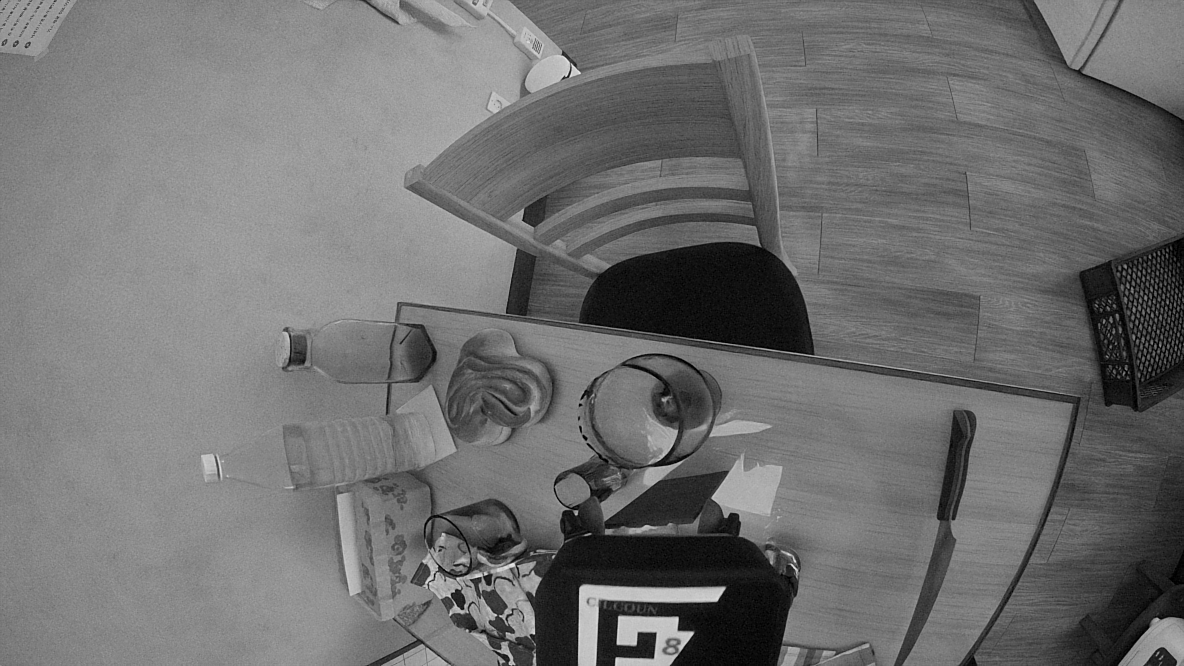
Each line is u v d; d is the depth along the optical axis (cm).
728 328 60.9
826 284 92.8
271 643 59.9
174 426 48.3
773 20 97.7
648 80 30.0
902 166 81.7
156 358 44.9
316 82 60.7
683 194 49.8
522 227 57.0
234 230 55.7
